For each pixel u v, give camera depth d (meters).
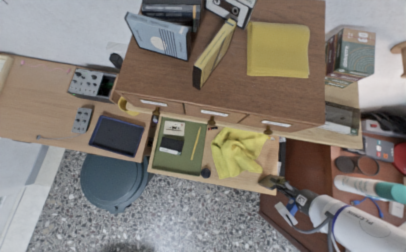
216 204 1.373
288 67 0.296
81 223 1.342
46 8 0.509
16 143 1.237
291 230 0.931
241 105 0.284
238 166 0.721
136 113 0.757
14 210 1.367
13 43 0.770
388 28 0.383
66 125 0.771
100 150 0.743
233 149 0.704
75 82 0.738
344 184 0.660
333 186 0.705
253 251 1.292
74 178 1.425
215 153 0.732
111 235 1.321
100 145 0.744
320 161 0.804
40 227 1.338
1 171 1.179
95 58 0.758
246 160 0.700
